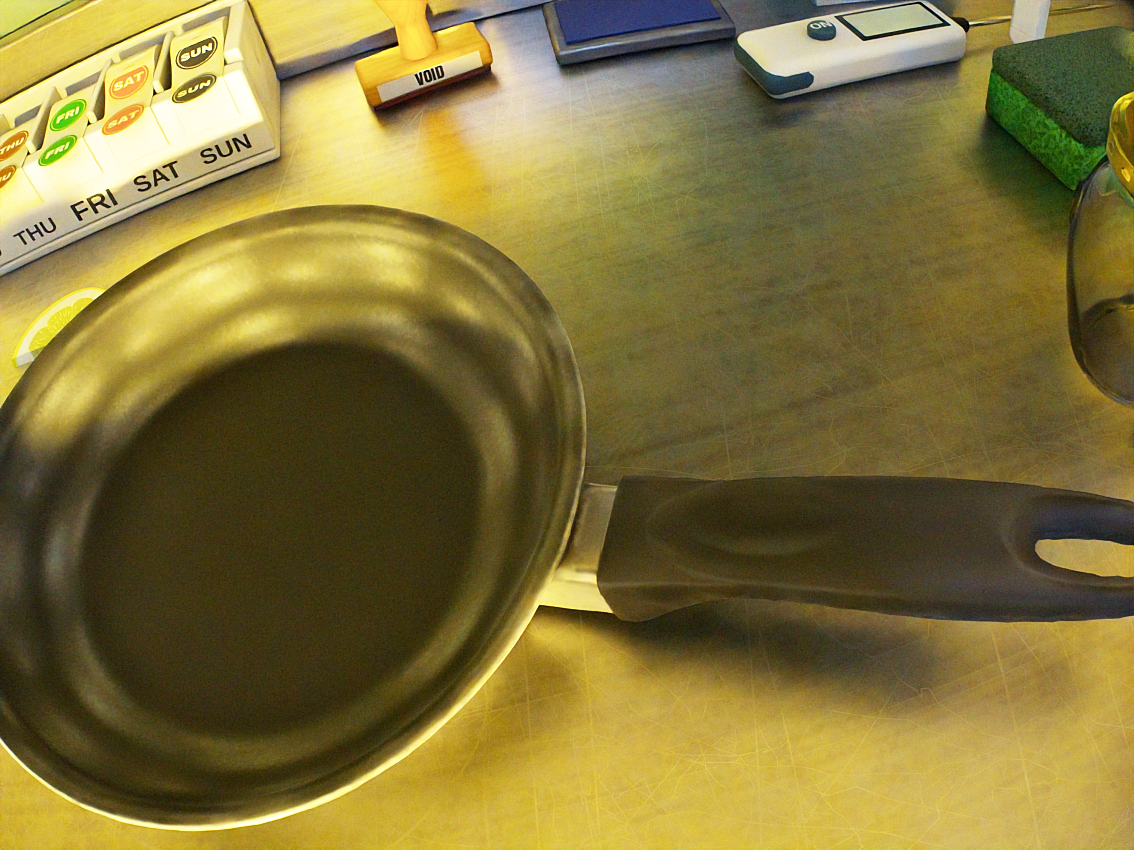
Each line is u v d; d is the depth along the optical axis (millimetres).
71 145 326
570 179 328
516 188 330
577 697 208
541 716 207
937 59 339
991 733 182
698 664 209
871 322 264
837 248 285
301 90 411
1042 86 279
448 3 411
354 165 359
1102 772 167
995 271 268
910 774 181
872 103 333
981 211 286
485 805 194
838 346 260
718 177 316
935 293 267
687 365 265
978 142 310
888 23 337
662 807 188
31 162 331
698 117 341
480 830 191
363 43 417
